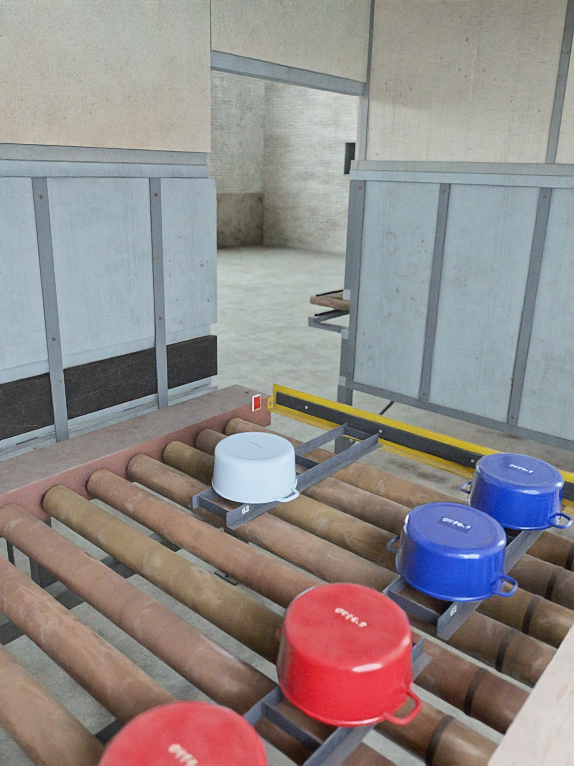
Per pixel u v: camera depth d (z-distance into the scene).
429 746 1.037
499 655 1.247
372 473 1.941
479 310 3.096
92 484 1.871
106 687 1.131
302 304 8.471
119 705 1.103
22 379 2.134
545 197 2.765
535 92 2.708
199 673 1.179
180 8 2.274
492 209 2.943
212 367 2.777
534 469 1.646
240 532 1.692
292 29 2.728
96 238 2.194
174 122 2.366
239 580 1.508
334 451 3.916
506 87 2.781
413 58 3.027
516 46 2.715
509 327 3.017
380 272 3.415
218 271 10.986
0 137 1.894
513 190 2.861
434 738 1.038
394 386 3.519
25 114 1.936
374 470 1.952
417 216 3.199
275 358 6.019
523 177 2.809
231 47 2.494
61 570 1.470
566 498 1.807
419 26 2.972
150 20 2.193
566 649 1.051
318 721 1.053
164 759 0.809
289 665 1.034
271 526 1.640
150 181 2.306
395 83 3.116
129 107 2.207
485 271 3.032
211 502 1.670
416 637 1.253
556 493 1.565
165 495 1.889
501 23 2.734
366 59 3.170
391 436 2.160
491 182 2.906
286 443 1.761
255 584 1.467
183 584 1.419
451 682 1.166
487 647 1.265
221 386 5.207
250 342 6.549
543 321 2.905
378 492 1.910
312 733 1.035
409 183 3.187
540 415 3.013
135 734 0.844
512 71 2.749
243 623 1.304
